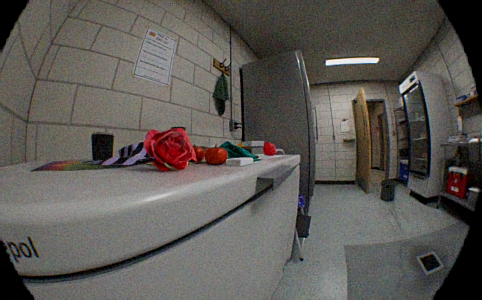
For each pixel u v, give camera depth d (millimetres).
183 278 112
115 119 578
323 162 3083
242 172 233
